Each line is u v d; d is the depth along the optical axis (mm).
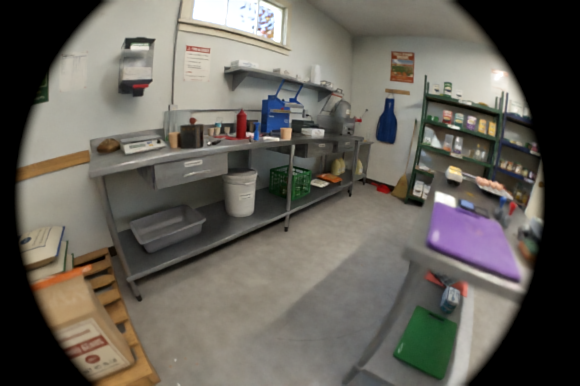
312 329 1081
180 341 916
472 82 2019
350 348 945
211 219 1770
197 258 1616
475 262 329
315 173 3306
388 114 3115
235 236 1590
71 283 459
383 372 607
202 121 1772
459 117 2103
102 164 814
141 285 1239
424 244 423
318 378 788
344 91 3357
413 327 787
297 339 1015
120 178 1374
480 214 580
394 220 2426
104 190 823
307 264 1650
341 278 1499
